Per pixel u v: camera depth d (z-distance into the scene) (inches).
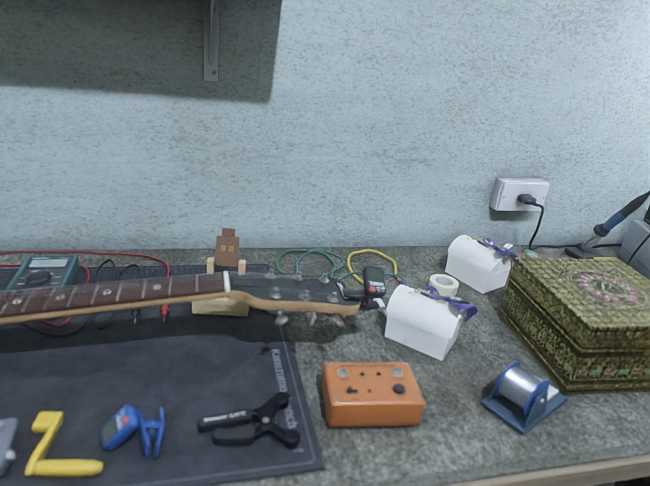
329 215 40.81
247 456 21.45
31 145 33.04
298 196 39.38
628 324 26.18
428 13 35.48
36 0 29.59
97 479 19.69
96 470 19.73
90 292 24.04
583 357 26.51
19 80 31.21
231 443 21.72
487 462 22.75
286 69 34.82
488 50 37.80
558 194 45.61
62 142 33.42
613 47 40.26
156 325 29.22
